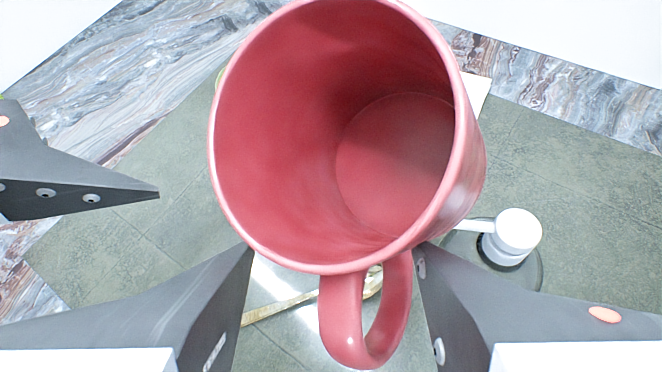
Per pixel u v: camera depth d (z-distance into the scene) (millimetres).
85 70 615
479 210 404
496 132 451
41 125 563
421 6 559
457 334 79
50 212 155
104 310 75
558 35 472
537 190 407
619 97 454
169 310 74
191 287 85
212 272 94
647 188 392
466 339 74
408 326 356
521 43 511
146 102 558
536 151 431
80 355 60
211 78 564
